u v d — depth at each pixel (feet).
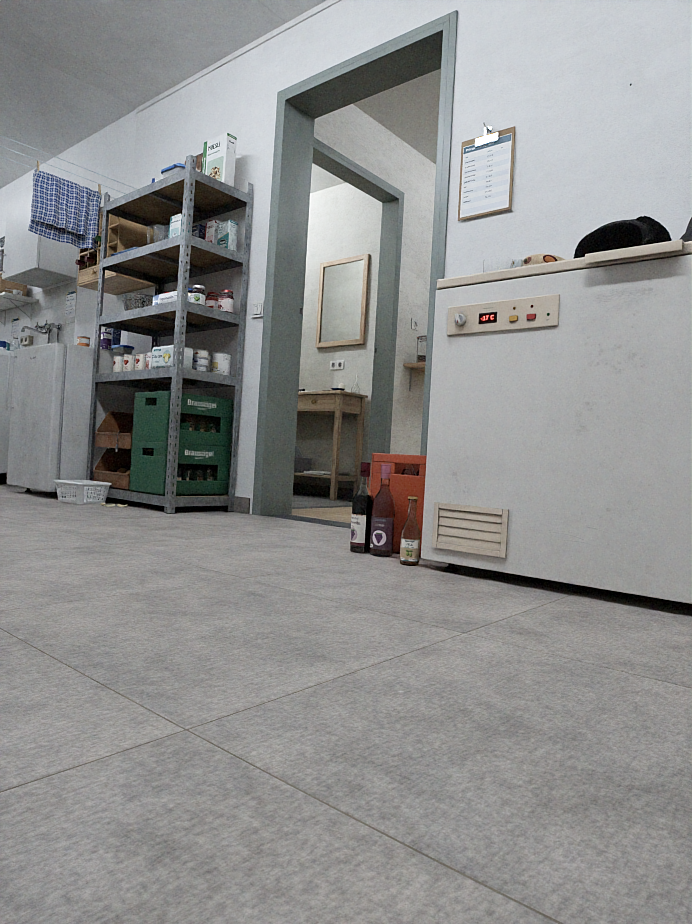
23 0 10.180
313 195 17.413
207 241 10.179
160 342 12.522
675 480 4.678
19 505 9.733
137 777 1.927
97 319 11.491
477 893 1.482
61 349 11.148
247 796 1.860
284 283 10.611
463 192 8.168
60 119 14.056
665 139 6.639
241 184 11.114
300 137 10.739
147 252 10.524
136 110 13.421
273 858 1.575
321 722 2.424
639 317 4.884
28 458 11.616
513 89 7.803
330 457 16.647
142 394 10.404
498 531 5.567
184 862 1.536
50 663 2.878
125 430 11.911
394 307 14.220
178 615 3.867
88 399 11.580
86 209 12.332
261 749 2.170
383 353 14.301
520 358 5.511
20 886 1.405
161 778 1.931
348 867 1.556
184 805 1.790
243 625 3.733
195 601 4.253
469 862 1.603
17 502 10.177
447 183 8.333
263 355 10.509
